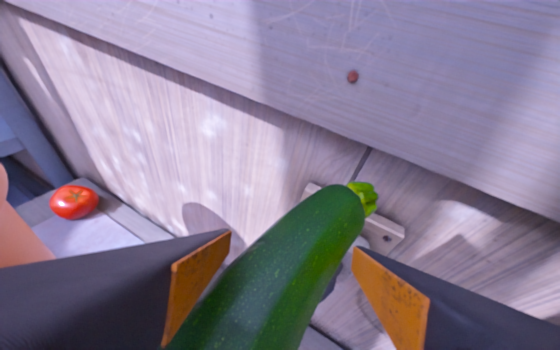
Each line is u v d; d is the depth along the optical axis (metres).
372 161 0.149
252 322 0.067
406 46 0.093
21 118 0.396
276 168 0.196
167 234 0.415
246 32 0.122
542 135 0.088
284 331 0.070
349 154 0.155
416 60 0.094
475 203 0.133
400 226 0.162
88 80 0.264
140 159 0.315
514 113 0.088
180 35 0.143
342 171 0.165
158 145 0.270
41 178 0.754
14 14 0.261
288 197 0.210
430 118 0.103
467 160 0.105
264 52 0.123
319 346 0.324
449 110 0.098
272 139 0.180
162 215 0.397
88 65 0.247
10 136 0.401
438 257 0.167
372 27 0.095
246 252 0.088
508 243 0.136
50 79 0.310
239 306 0.069
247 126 0.185
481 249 0.147
